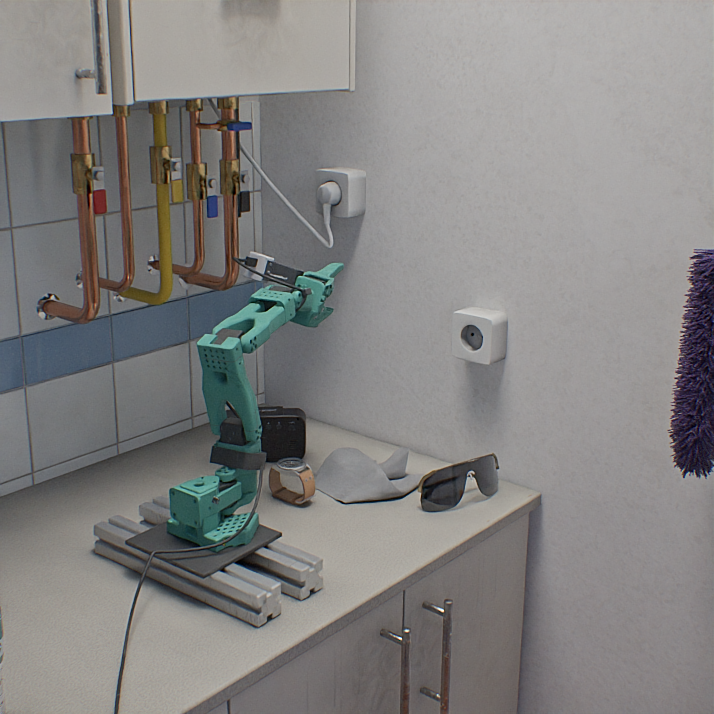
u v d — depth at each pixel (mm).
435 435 1669
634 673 1524
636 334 1406
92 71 1119
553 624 1600
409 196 1600
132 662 1129
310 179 1722
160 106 1458
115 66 1198
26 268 1478
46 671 1112
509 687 1623
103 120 1528
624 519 1479
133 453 1676
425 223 1591
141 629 1191
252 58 1333
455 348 1554
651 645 1496
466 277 1564
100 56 1107
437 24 1501
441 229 1574
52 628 1191
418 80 1543
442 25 1496
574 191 1419
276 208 1787
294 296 1381
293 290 1396
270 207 1795
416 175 1583
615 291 1412
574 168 1411
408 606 1356
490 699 1582
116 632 1184
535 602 1613
